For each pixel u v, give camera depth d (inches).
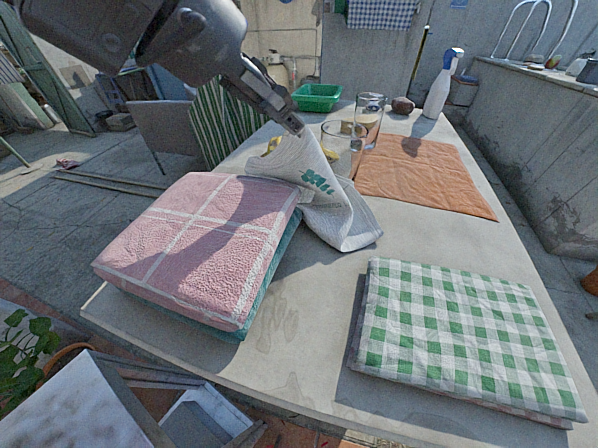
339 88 31.29
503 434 6.29
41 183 77.36
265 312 10.19
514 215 58.02
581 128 43.37
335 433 26.82
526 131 61.46
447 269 10.50
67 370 11.31
